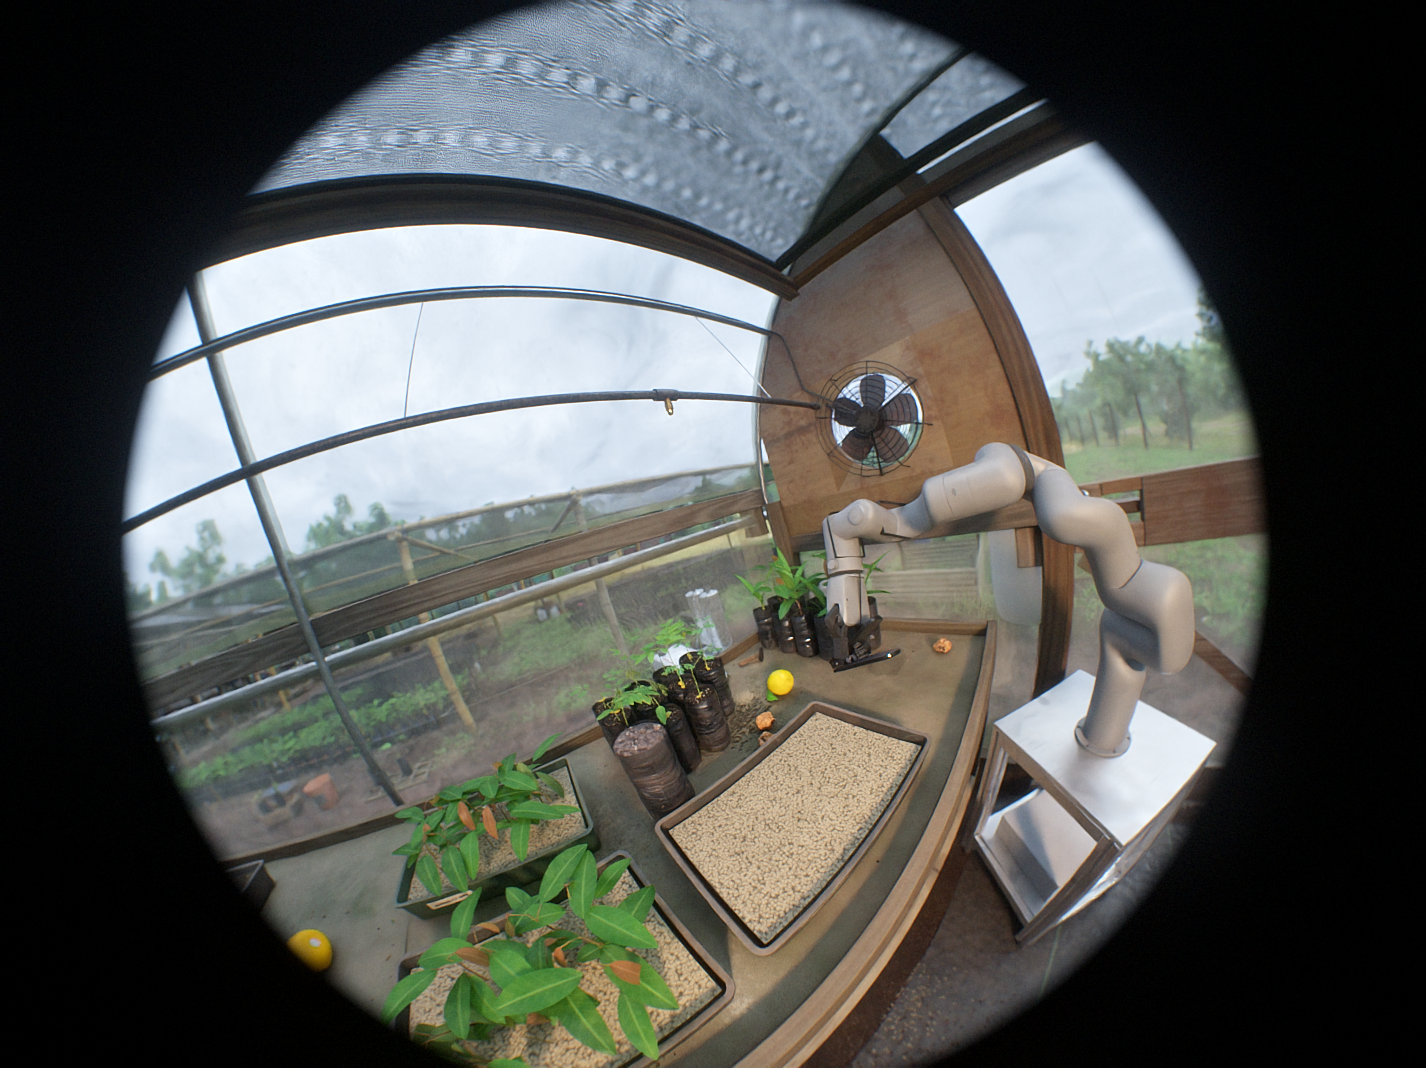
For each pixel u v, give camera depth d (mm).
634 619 4170
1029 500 343
